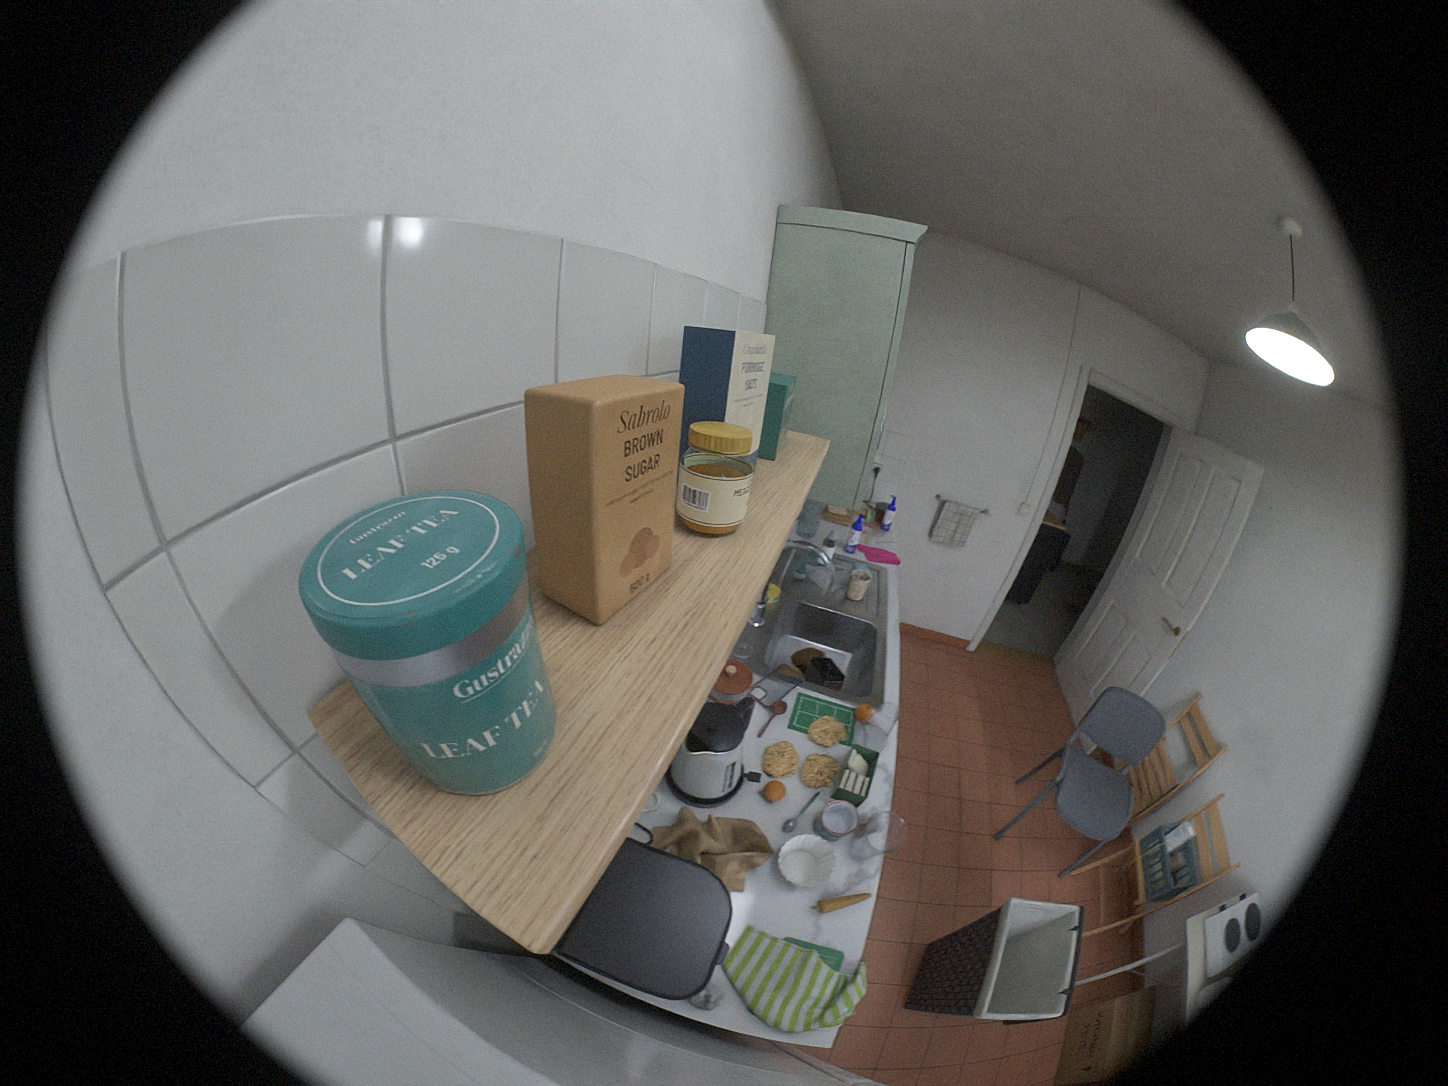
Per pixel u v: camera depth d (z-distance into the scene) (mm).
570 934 254
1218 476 884
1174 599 1143
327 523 151
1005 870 1002
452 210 161
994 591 2237
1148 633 1299
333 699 148
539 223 228
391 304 151
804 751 856
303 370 116
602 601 245
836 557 1711
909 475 2212
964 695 2066
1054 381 1624
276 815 96
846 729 915
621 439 214
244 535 101
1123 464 2980
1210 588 868
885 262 672
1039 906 514
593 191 260
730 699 885
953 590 2360
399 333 164
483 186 171
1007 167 702
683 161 351
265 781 95
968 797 1421
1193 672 923
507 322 237
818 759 822
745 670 940
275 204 63
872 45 398
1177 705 961
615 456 214
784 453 653
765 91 449
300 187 70
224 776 68
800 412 882
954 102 508
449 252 171
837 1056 392
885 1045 394
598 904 297
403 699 97
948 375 1896
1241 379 698
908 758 1683
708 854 577
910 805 1431
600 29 151
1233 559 796
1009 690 2075
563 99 178
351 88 55
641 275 364
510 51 114
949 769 1594
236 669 93
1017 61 251
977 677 2204
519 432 285
